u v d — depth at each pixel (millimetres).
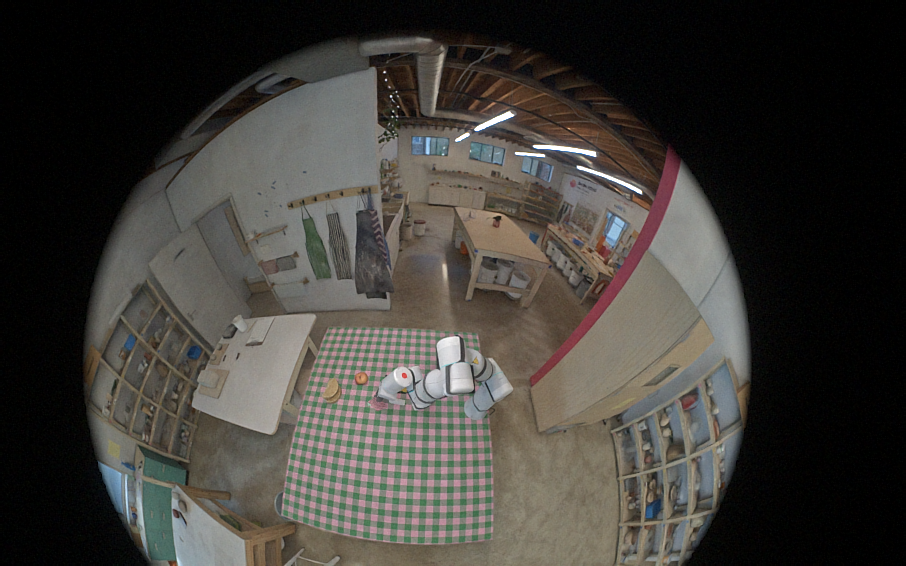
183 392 1391
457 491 944
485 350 2391
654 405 1222
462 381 563
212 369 1144
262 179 973
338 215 1537
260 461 1544
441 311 2745
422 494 937
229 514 902
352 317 2658
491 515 856
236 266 2479
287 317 1471
